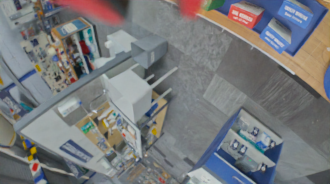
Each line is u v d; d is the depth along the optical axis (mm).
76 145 2194
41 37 5016
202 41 1578
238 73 1498
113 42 2315
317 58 284
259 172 1406
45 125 1439
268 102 1420
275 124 1488
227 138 1531
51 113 1437
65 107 1477
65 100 1505
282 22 303
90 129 2049
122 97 2247
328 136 1054
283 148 1565
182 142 3513
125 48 2183
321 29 244
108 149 3345
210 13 429
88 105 1901
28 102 6278
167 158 5390
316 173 1330
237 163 1503
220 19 419
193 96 2232
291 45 317
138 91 1728
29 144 3864
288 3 207
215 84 1808
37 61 5422
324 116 1021
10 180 4024
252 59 1303
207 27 1436
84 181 10880
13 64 4680
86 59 3698
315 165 1301
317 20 239
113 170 3628
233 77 1570
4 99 3165
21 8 3684
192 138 3042
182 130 3131
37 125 1333
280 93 1271
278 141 1448
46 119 1412
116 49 2380
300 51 309
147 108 2090
